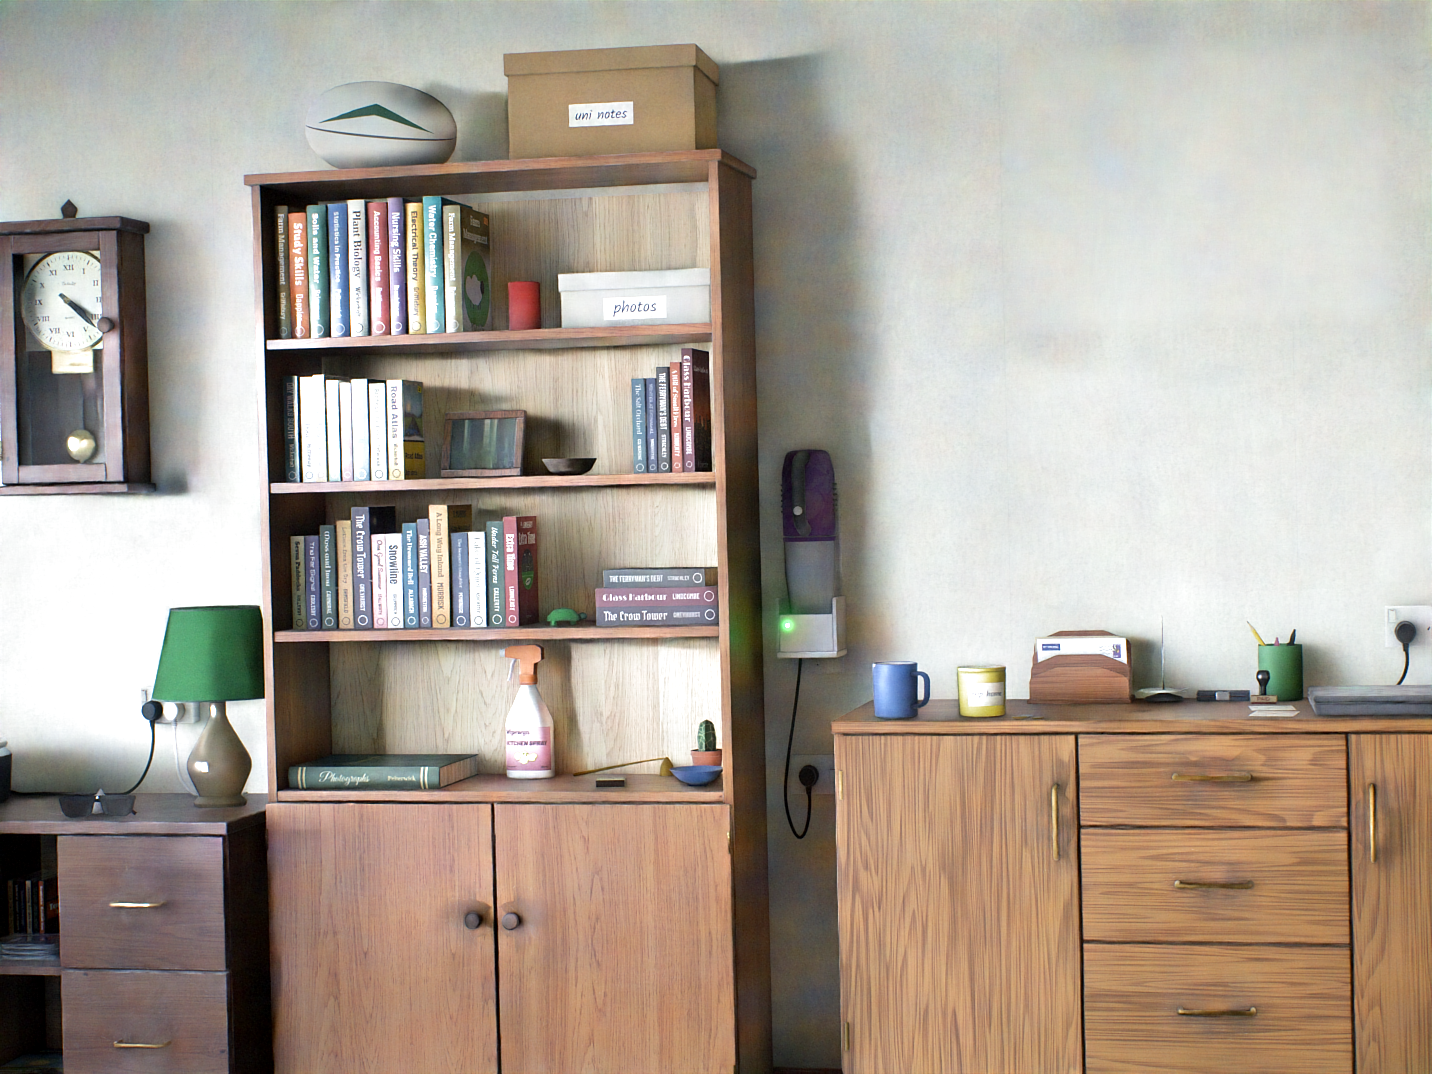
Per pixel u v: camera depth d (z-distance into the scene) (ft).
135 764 17.040
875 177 15.862
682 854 15.102
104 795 15.608
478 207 16.342
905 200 15.824
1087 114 15.568
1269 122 15.332
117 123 16.967
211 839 15.340
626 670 16.194
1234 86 15.372
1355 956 13.897
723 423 15.055
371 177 15.460
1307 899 13.946
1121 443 15.567
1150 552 15.543
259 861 15.841
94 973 15.527
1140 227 15.513
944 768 14.368
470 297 15.713
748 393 15.747
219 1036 15.357
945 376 15.794
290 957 15.660
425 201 15.574
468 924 15.297
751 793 15.594
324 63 16.639
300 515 16.189
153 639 16.992
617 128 15.265
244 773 16.069
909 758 14.411
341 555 15.909
